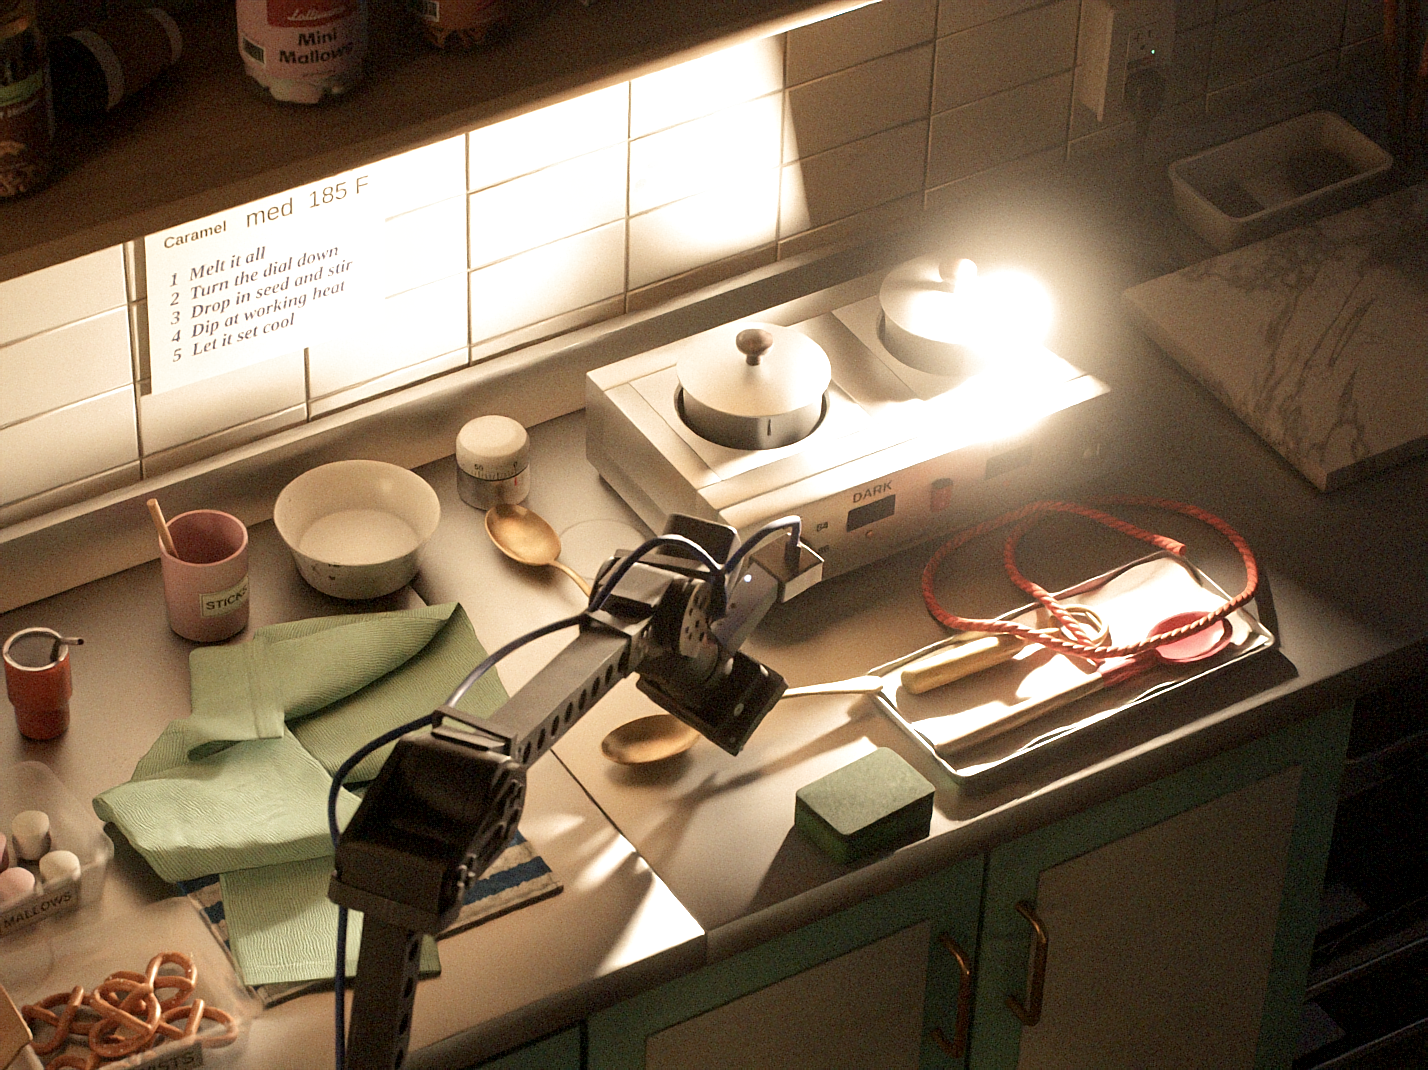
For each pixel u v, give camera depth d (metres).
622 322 3.687
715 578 3.211
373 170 3.467
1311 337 3.751
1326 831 3.616
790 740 3.403
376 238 3.513
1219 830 3.528
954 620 3.483
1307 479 3.649
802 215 3.756
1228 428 3.700
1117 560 3.569
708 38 3.257
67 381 3.440
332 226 3.481
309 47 3.129
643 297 3.716
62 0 3.214
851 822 3.286
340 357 3.576
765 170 3.703
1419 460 3.668
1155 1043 3.672
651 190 3.644
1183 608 3.515
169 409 3.514
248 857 3.265
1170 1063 3.703
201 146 3.137
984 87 3.777
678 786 3.363
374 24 3.258
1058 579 3.550
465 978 3.206
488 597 3.532
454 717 2.884
